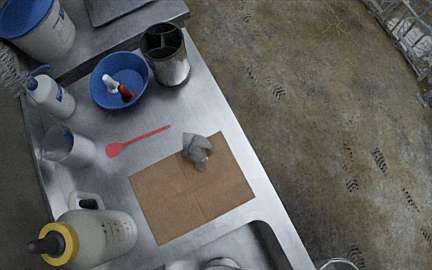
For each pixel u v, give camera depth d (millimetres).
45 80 656
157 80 777
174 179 733
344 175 1595
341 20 1887
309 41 1842
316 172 1605
